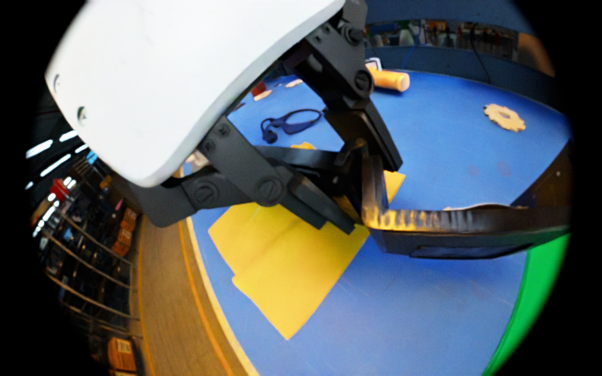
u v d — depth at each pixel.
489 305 0.061
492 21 0.126
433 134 0.218
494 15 0.110
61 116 1.608
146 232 2.082
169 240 1.712
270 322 0.130
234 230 0.233
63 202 0.782
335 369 0.083
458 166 0.165
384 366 0.072
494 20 0.119
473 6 0.138
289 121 0.421
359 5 0.051
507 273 0.066
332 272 0.150
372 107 0.057
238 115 0.666
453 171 0.165
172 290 1.168
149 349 0.687
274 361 0.099
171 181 0.052
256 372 0.093
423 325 0.084
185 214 0.052
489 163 0.143
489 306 0.060
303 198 0.057
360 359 0.084
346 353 0.091
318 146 0.300
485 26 1.520
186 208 0.051
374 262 0.141
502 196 0.111
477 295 0.074
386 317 0.102
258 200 0.053
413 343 0.077
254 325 0.131
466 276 0.091
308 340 0.109
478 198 0.128
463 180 0.151
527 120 0.133
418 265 0.121
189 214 0.052
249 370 0.095
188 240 1.590
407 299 0.106
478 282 0.081
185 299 1.071
